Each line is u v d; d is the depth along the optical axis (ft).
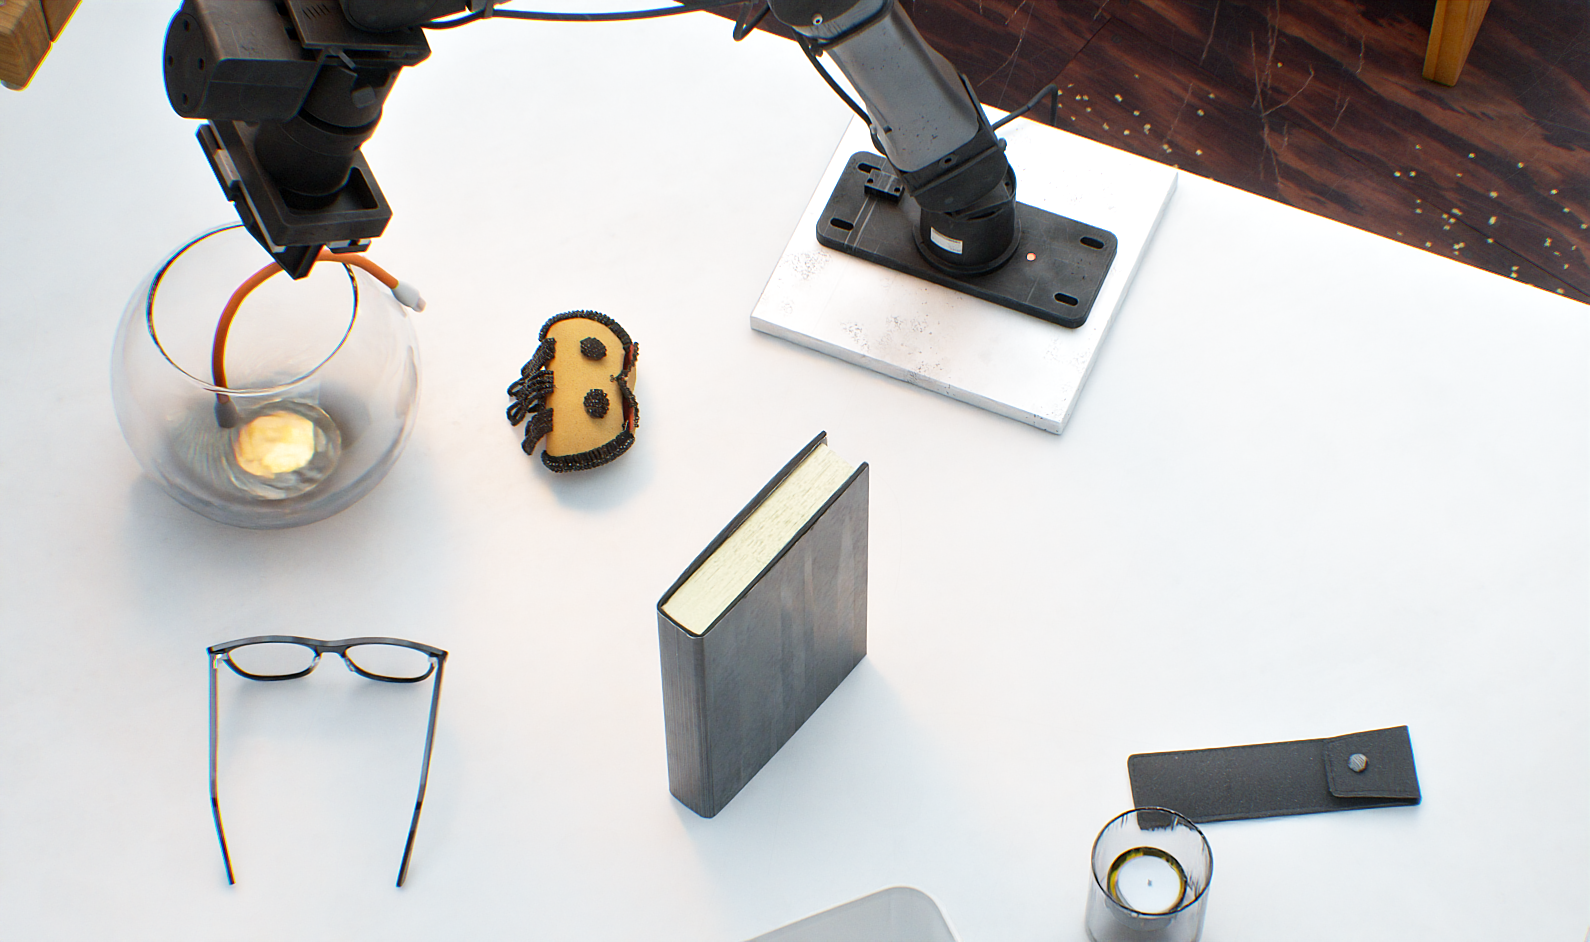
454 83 9.264
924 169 8.549
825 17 7.925
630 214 9.086
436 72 9.280
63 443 8.766
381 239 9.045
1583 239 12.376
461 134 9.192
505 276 8.998
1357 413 8.840
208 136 7.956
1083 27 12.767
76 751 8.390
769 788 8.363
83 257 9.011
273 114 7.614
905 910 7.937
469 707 8.451
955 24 12.768
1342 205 12.432
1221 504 8.720
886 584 8.611
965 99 8.477
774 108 9.239
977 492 8.728
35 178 9.118
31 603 8.566
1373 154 12.530
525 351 8.899
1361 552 8.663
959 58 12.700
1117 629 8.561
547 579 8.608
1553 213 12.424
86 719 8.428
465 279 8.993
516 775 8.372
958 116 8.444
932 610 8.580
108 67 9.276
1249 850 8.303
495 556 8.635
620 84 9.268
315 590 8.589
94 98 9.232
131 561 8.620
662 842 8.298
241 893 8.230
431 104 9.234
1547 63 12.713
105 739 8.405
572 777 8.371
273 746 8.400
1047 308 8.875
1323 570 8.639
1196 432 8.811
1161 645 8.543
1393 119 12.598
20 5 4.550
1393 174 12.492
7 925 8.190
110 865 8.259
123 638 8.525
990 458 8.772
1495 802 8.364
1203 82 12.663
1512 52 12.733
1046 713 8.458
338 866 8.263
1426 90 12.655
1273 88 12.653
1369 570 8.640
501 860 8.274
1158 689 8.490
